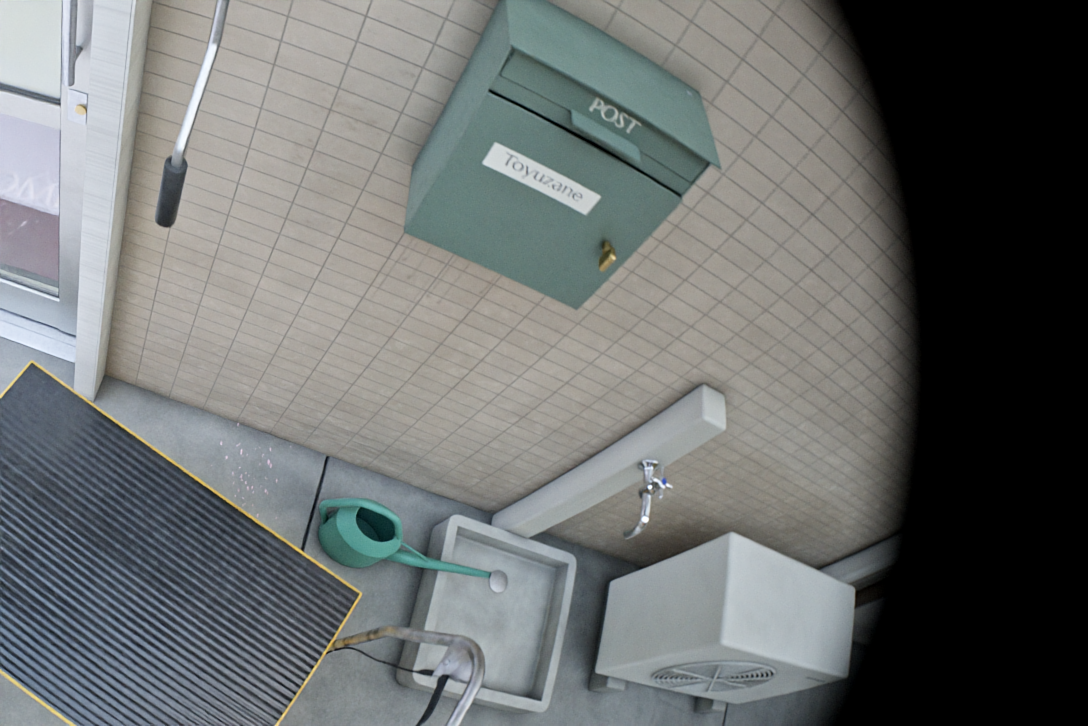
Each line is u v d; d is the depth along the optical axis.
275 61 0.965
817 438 1.001
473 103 0.760
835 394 0.884
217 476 1.939
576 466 1.525
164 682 1.126
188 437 1.982
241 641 1.157
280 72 0.978
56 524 1.231
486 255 0.929
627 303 1.035
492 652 1.702
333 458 1.971
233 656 1.146
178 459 1.955
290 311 1.474
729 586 1.179
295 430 1.917
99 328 1.644
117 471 1.275
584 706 1.657
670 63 0.656
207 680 1.129
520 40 0.643
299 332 1.525
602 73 0.639
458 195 0.863
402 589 1.819
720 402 1.063
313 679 1.716
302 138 1.071
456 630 1.731
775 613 1.140
